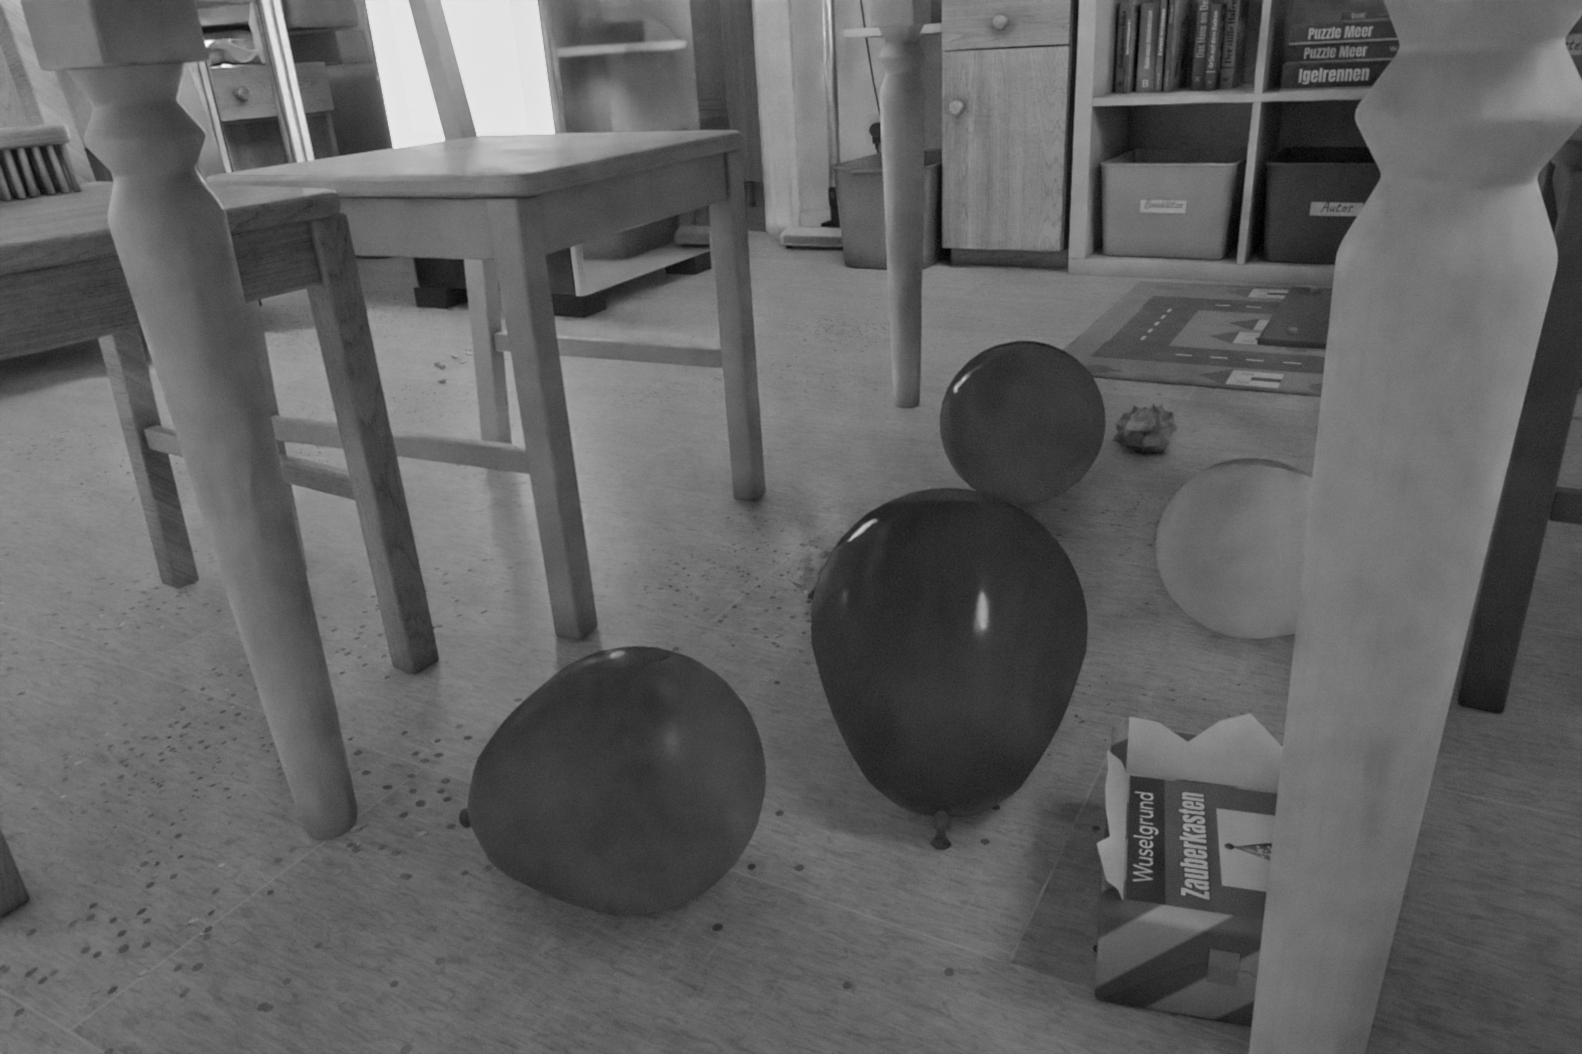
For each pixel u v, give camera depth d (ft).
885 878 2.603
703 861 2.322
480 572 4.269
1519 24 1.080
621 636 3.744
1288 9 8.152
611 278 8.423
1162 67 8.224
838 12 10.067
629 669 2.388
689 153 3.877
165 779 3.130
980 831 2.737
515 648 3.708
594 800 2.231
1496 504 1.293
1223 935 2.094
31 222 2.712
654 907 2.362
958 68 8.504
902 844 2.709
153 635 3.939
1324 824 1.480
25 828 2.960
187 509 5.060
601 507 4.806
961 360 6.612
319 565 4.412
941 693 2.534
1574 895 2.435
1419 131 1.135
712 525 4.561
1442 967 2.274
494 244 3.249
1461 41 1.109
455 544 4.528
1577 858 2.538
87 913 2.644
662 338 7.515
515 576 4.219
